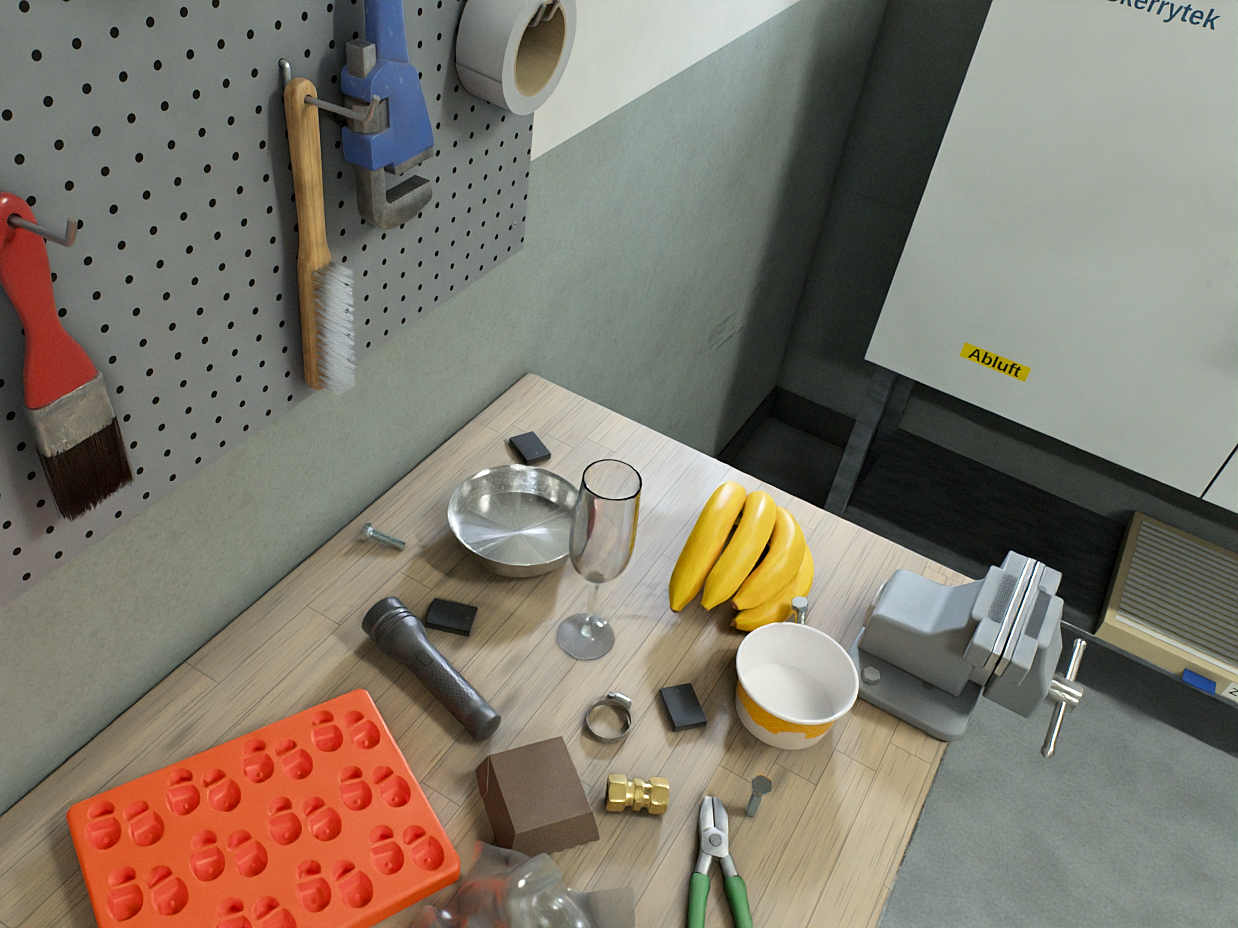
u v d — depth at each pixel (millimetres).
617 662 1017
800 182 2107
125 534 819
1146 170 1545
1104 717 2200
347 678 964
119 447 699
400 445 1139
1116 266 1640
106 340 688
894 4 2097
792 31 1675
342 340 849
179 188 686
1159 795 2073
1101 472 2423
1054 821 1997
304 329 843
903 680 1028
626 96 1255
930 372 1906
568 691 984
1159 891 1917
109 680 879
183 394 773
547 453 1217
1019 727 2152
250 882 793
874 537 1195
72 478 675
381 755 886
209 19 650
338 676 964
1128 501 2429
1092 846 1968
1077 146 1574
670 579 1050
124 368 712
